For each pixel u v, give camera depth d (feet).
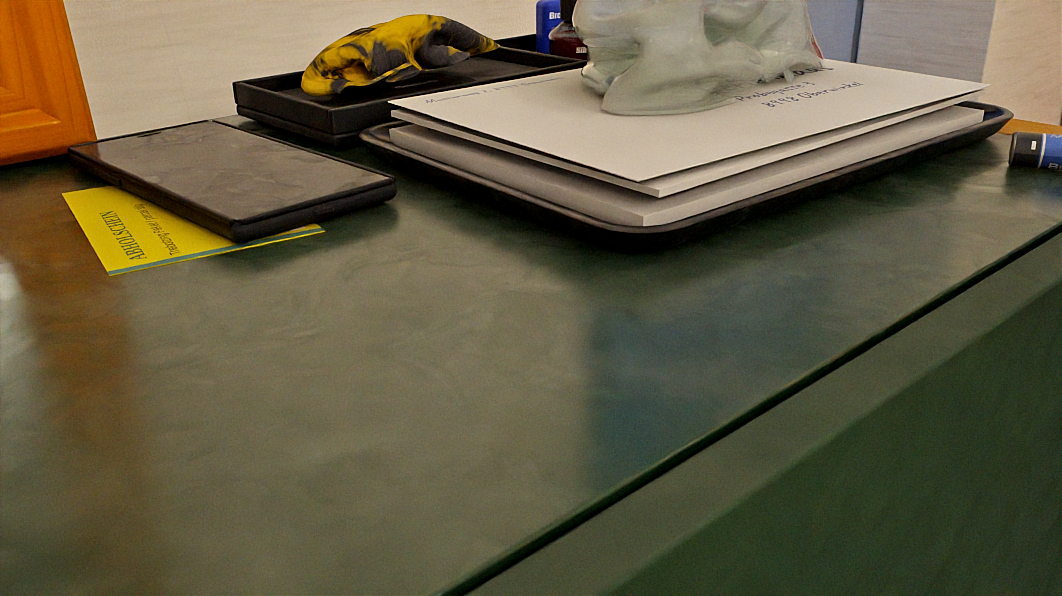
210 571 0.575
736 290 0.948
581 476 0.659
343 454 0.689
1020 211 1.153
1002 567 1.143
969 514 0.992
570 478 0.657
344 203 1.158
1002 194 1.214
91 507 0.636
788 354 0.821
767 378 0.783
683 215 1.081
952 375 0.838
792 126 1.226
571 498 0.636
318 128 1.468
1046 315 0.970
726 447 0.694
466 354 0.831
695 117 1.273
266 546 0.595
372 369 0.808
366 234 1.115
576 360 0.817
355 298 0.945
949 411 0.860
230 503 0.637
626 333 0.864
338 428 0.722
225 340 0.864
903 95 1.381
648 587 0.589
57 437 0.717
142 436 0.716
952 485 0.927
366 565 0.577
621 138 1.181
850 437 0.729
